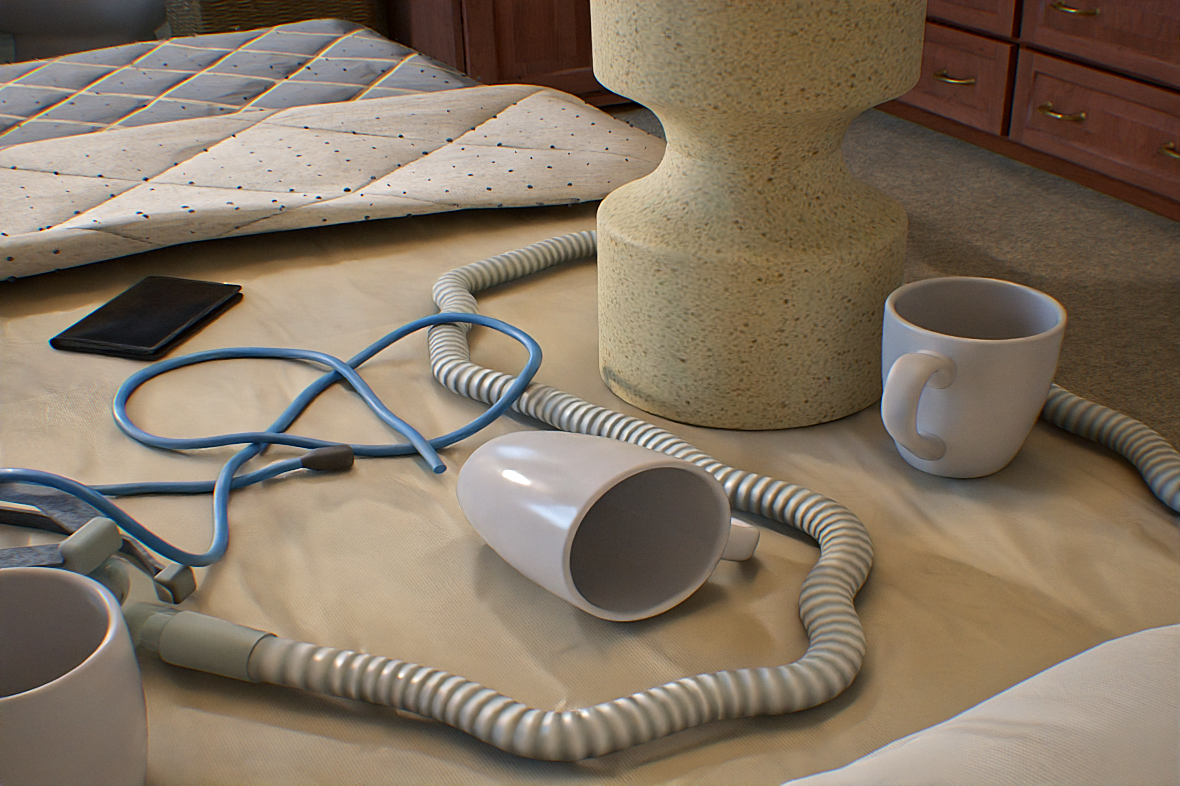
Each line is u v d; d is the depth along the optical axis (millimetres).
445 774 516
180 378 824
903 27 645
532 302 913
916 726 531
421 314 899
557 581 564
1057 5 2533
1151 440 689
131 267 990
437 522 673
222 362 843
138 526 591
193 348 862
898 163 2974
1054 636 583
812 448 733
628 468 562
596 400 788
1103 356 2108
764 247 695
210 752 528
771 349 720
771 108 643
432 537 659
